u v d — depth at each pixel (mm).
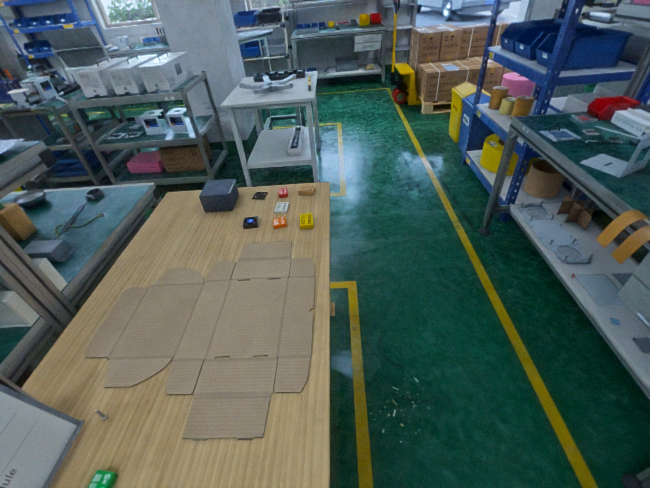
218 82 3059
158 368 736
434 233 2203
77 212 1229
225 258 1018
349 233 2282
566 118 1635
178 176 2806
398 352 1545
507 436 1238
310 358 727
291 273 937
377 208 2491
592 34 1789
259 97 2481
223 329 805
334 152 3338
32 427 576
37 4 5102
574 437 1216
